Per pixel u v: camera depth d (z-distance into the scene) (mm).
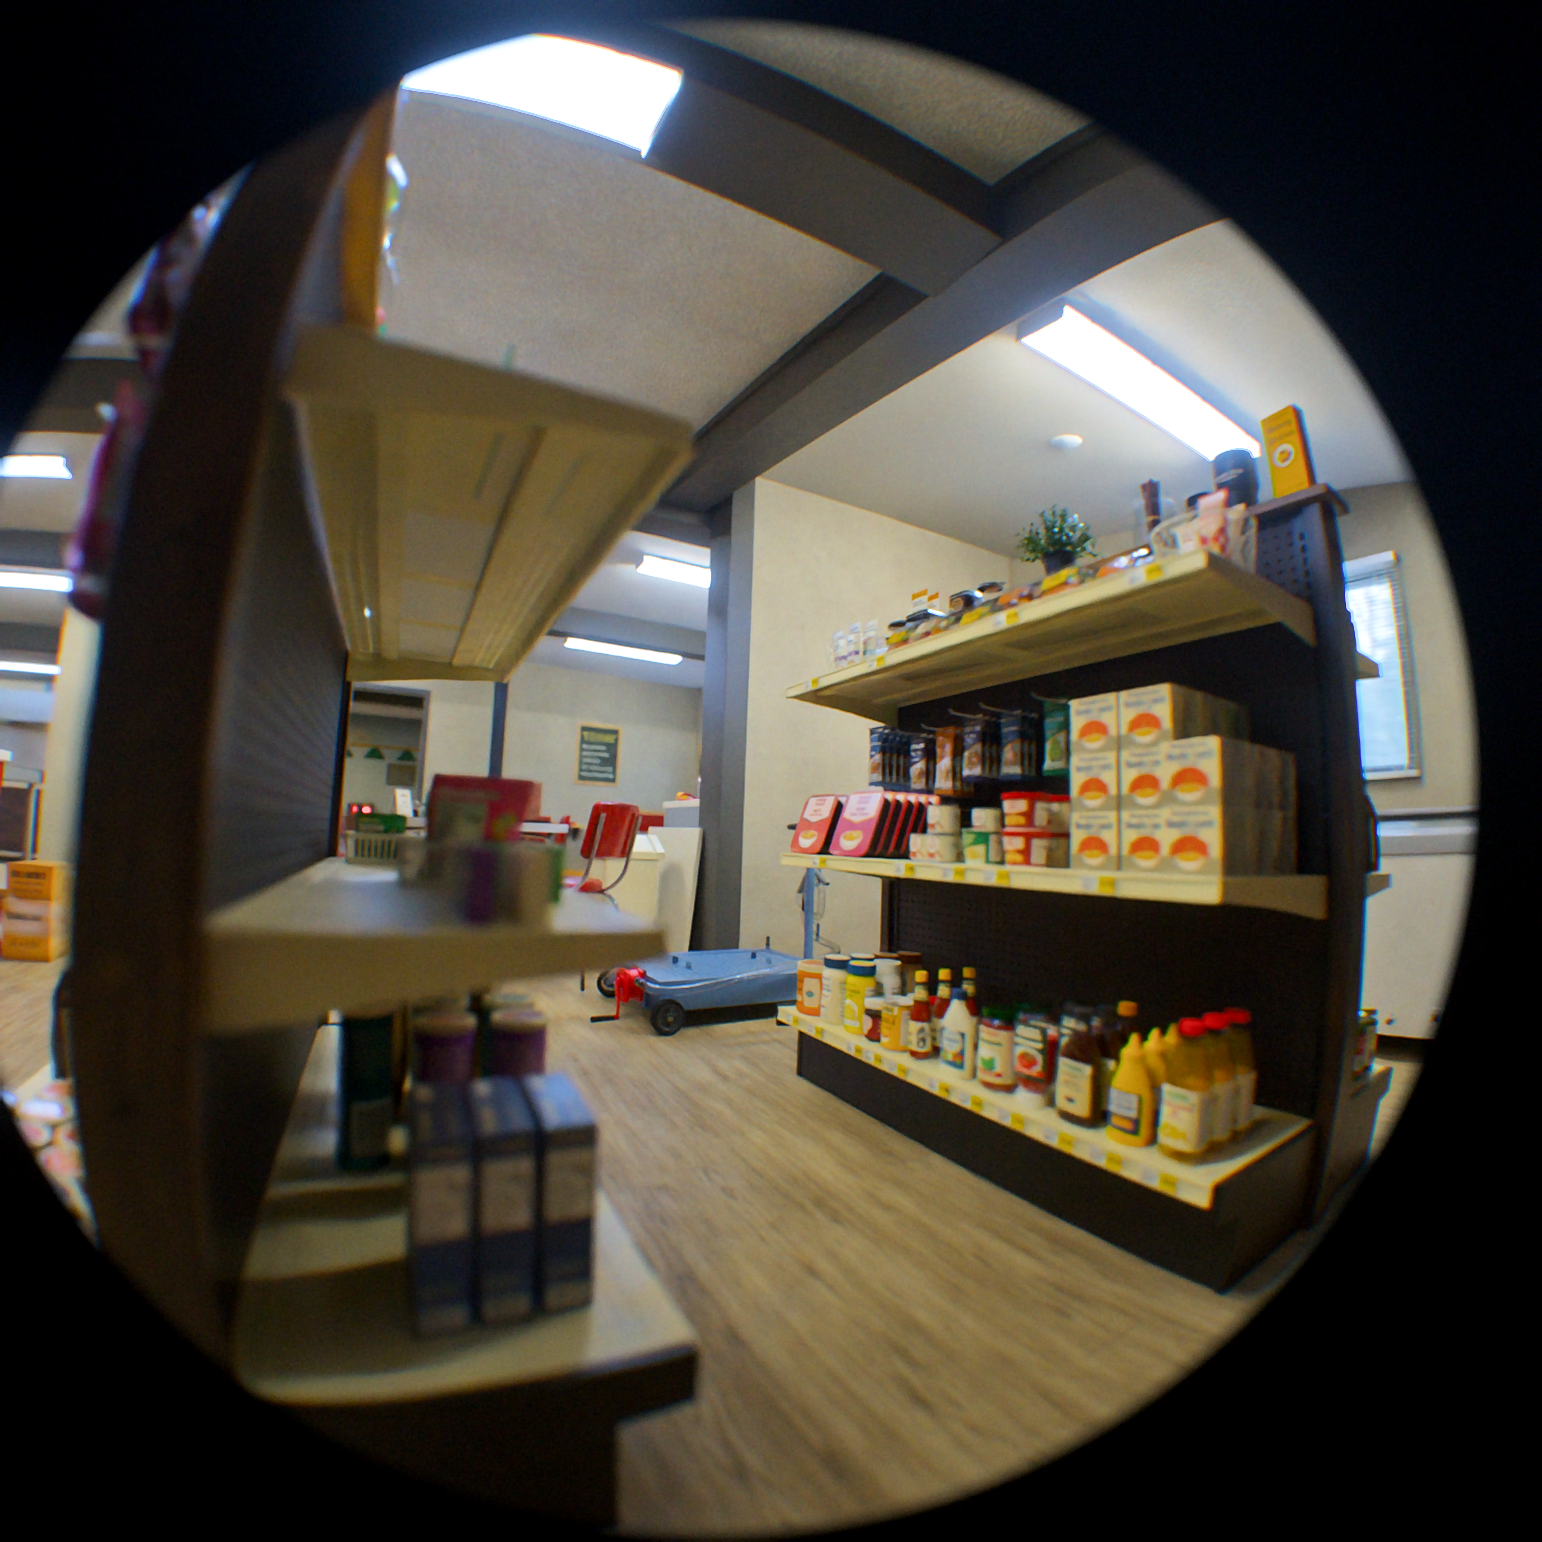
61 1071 749
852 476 3442
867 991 1686
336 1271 635
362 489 806
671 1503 558
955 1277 987
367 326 835
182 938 411
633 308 2199
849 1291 958
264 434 452
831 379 2207
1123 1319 840
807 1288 966
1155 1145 1004
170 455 421
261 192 445
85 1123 371
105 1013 386
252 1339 500
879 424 2852
